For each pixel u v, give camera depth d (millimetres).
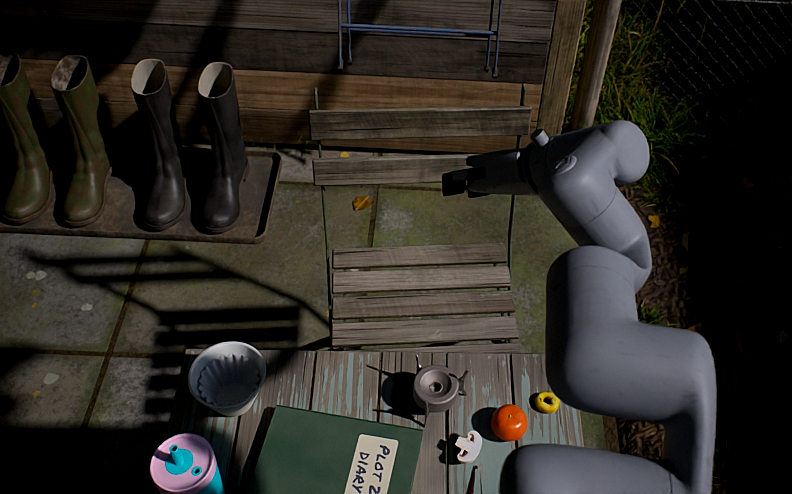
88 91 2281
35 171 2395
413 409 1271
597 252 821
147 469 1918
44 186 2410
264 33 2290
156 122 2292
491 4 2055
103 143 2415
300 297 2250
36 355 2099
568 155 963
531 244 2405
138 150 2575
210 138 2582
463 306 1699
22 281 2245
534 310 2254
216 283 2268
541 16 2227
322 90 2433
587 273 795
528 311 2251
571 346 726
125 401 2027
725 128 2693
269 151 2568
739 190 2587
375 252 1780
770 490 1951
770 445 2027
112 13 2251
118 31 2296
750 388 2128
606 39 2383
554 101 2443
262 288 2264
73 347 2119
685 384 712
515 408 1241
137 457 1936
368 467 1188
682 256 2404
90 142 2367
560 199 930
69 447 1944
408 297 1708
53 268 2277
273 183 2515
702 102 2775
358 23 2257
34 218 2371
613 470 706
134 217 2405
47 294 2221
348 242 2381
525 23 2244
